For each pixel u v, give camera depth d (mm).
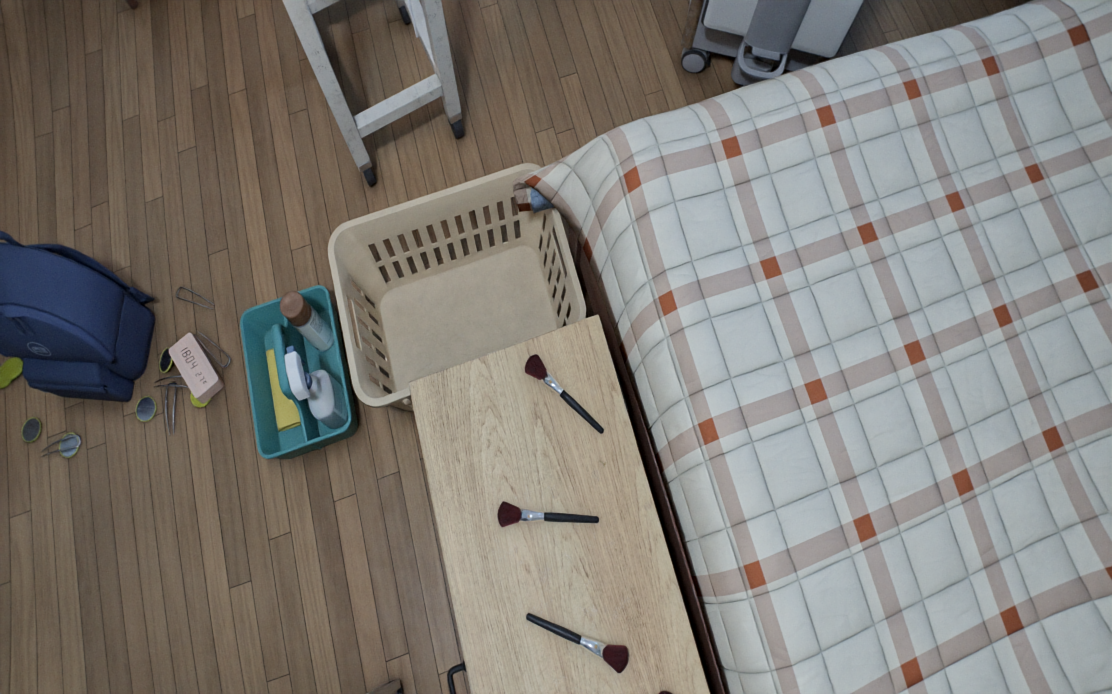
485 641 1040
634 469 1107
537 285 1684
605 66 1855
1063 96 1147
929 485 975
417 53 1869
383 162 1780
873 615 926
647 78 1844
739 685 992
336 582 1505
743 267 1060
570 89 1836
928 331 1037
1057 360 1025
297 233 1728
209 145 1798
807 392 1010
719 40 1717
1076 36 1166
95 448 1584
